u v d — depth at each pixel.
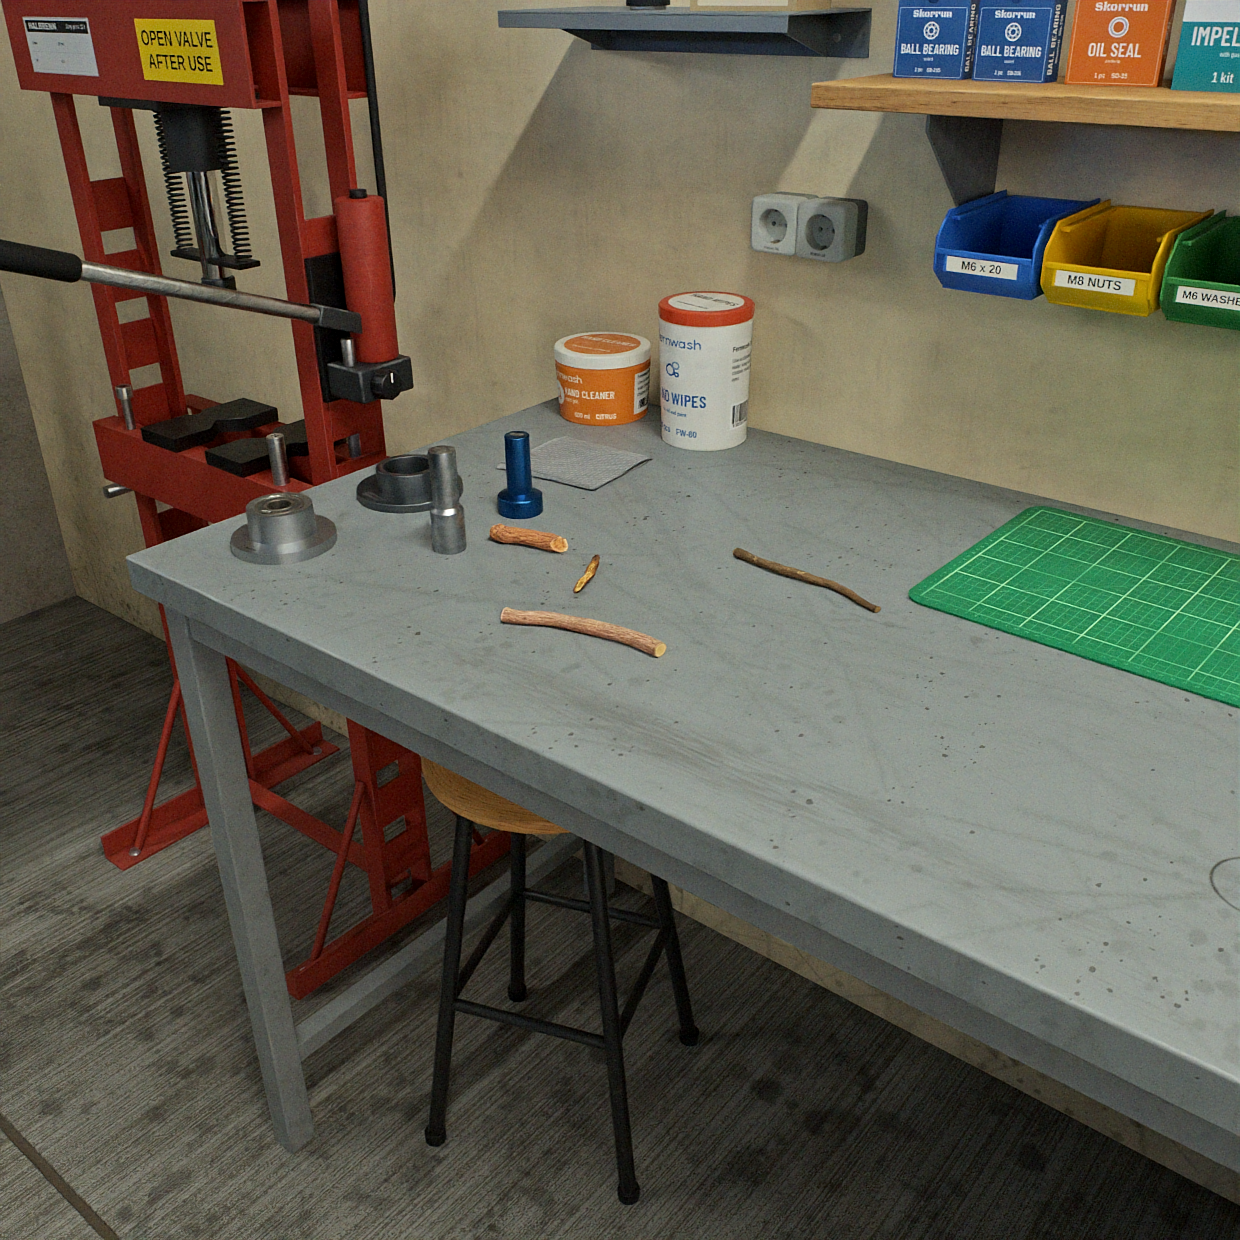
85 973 2.011
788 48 1.406
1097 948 0.761
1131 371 1.298
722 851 0.868
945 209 1.362
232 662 2.305
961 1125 1.723
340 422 1.693
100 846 2.304
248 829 1.463
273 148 1.526
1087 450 1.360
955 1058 1.828
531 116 1.684
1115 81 1.119
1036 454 1.400
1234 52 1.034
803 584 1.215
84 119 2.386
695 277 1.609
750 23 1.244
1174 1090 0.698
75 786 2.477
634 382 1.630
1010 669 1.063
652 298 1.667
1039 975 0.741
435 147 1.820
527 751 0.971
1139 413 1.309
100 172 2.419
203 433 1.895
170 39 1.508
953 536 1.312
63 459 2.994
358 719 1.164
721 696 1.031
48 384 2.898
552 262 1.757
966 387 1.424
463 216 1.835
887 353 1.473
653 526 1.347
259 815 2.382
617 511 1.386
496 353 1.899
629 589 1.211
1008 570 1.229
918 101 1.132
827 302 1.499
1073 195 1.270
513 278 1.817
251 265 1.734
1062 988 0.732
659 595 1.198
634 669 1.072
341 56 1.530
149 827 2.322
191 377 2.485
